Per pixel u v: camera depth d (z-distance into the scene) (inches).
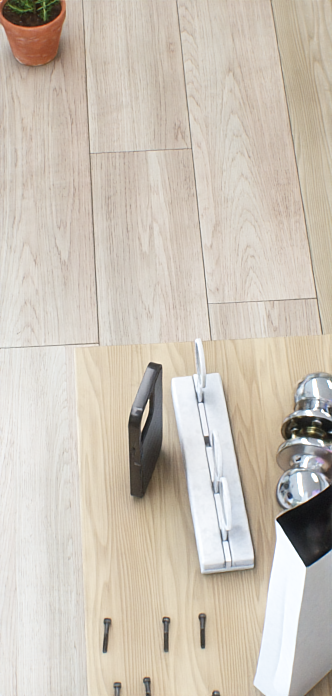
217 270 123.82
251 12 140.66
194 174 129.63
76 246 125.30
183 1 141.54
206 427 78.57
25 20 133.70
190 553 75.66
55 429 115.49
